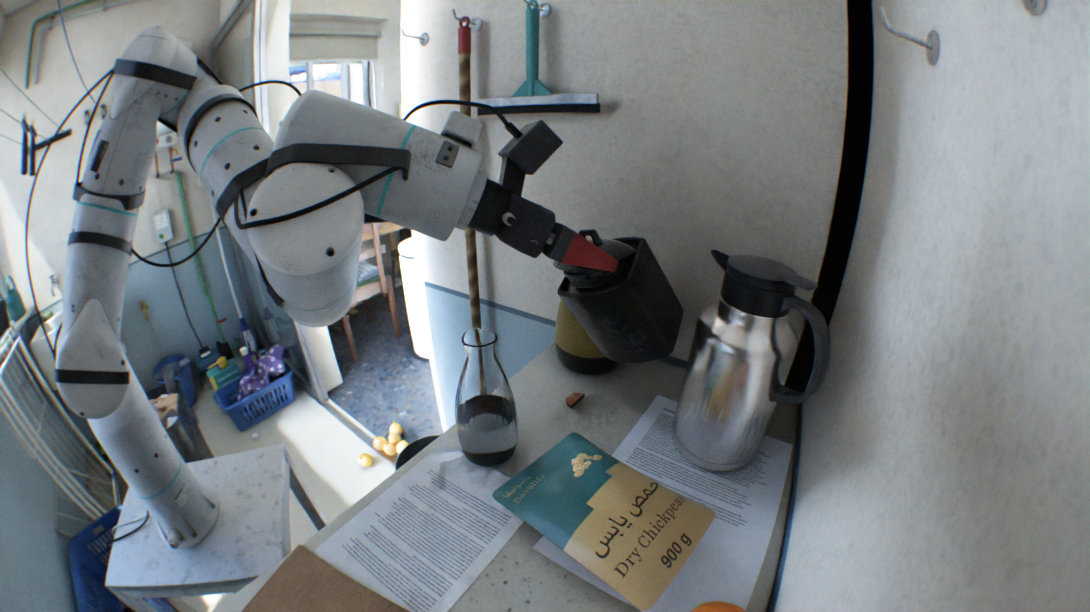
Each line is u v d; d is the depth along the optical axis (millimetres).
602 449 513
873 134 353
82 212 220
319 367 1907
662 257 632
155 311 1636
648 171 587
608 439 530
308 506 729
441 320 1036
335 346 2416
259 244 237
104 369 263
